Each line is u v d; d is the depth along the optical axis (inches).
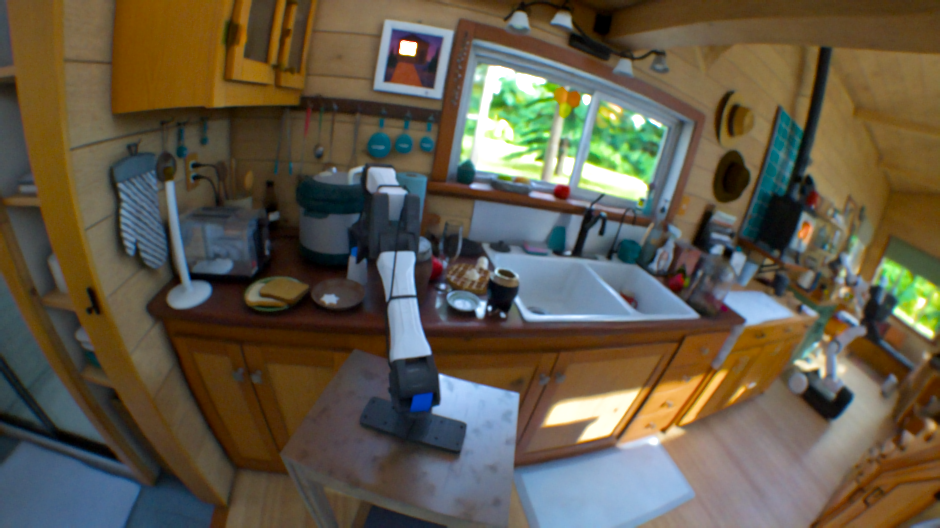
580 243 55.66
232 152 38.34
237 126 36.86
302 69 33.25
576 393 45.32
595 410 49.52
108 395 23.62
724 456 58.69
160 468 31.60
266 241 34.06
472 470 19.50
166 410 23.89
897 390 87.15
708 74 49.08
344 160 43.91
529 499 47.79
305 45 31.82
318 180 34.14
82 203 12.65
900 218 102.87
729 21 21.04
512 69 47.39
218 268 28.51
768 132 59.21
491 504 17.36
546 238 58.38
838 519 27.42
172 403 25.35
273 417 33.98
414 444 20.51
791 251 63.09
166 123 21.98
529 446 50.08
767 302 64.12
